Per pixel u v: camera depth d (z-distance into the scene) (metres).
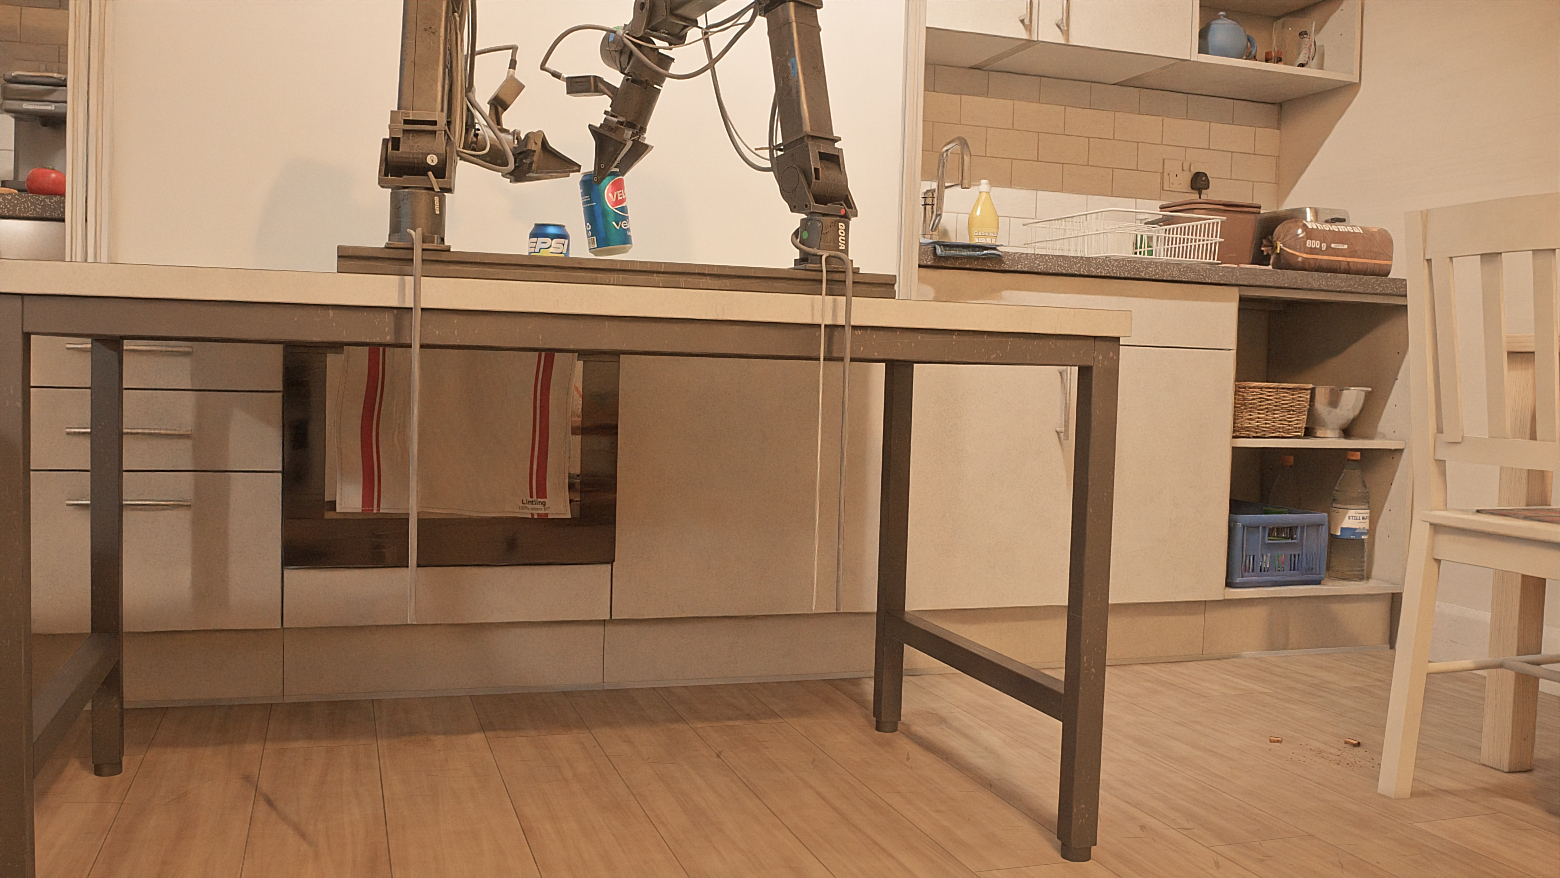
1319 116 3.549
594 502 2.515
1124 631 3.019
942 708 2.578
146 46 1.992
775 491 2.670
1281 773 2.199
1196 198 3.624
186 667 2.406
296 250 2.078
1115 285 2.885
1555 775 2.212
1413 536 2.086
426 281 1.455
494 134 1.708
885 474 2.381
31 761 1.393
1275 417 3.118
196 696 2.414
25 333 1.353
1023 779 2.136
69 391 2.260
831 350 1.619
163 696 2.396
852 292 1.625
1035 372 2.836
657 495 2.595
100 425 1.959
